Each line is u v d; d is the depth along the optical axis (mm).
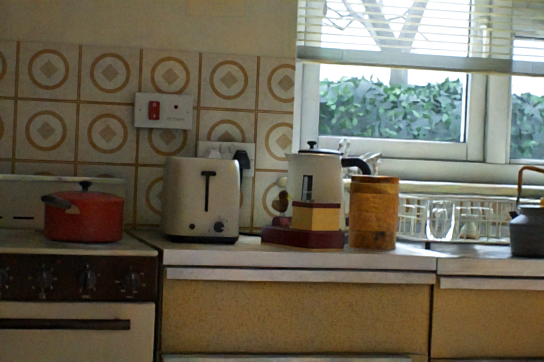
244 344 2610
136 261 2533
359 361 2638
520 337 2766
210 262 2569
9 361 2468
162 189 2930
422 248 3018
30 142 3057
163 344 2568
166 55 3136
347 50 3321
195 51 3160
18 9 3049
